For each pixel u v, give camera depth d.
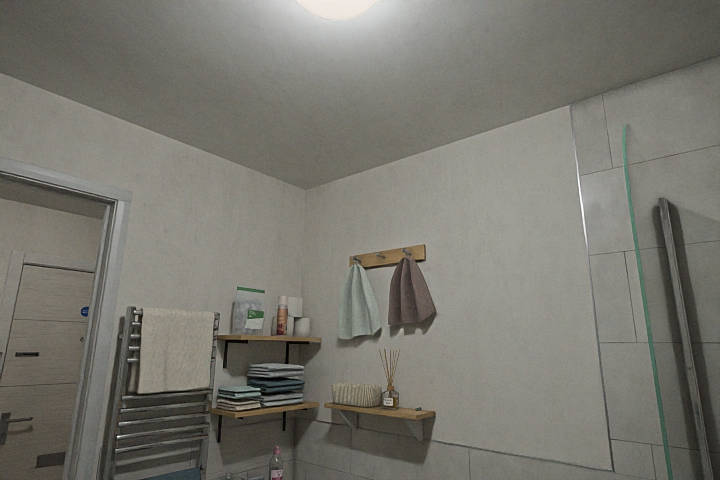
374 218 2.185
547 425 1.489
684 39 1.295
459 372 1.734
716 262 1.271
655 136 1.434
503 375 1.619
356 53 1.375
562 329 1.516
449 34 1.286
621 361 1.378
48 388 2.858
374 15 1.216
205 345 1.823
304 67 1.448
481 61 1.406
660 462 1.268
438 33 1.283
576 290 1.510
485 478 1.583
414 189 2.055
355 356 2.097
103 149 1.725
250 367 2.053
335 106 1.681
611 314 1.420
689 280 1.304
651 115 1.454
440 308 1.845
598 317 1.443
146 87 1.572
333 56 1.391
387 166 2.194
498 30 1.268
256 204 2.282
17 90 1.528
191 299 1.922
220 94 1.610
